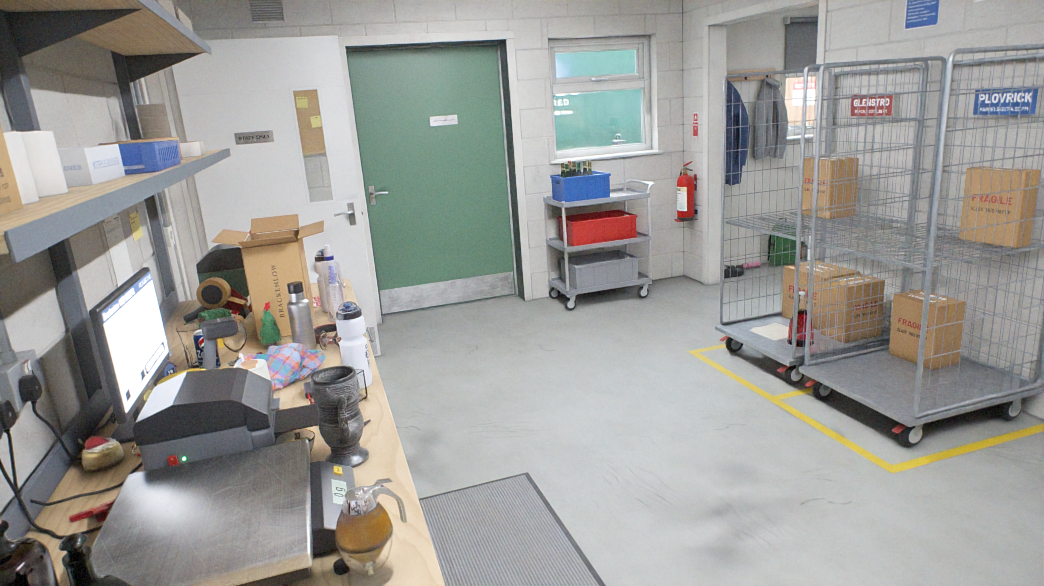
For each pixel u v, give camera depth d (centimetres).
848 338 380.8
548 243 553.1
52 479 140.9
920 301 339.1
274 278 224.4
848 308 375.4
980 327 341.0
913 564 229.5
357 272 445.8
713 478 289.1
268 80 400.9
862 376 336.7
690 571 234.0
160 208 298.9
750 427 330.3
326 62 409.4
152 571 100.5
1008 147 309.9
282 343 223.5
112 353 144.0
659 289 576.1
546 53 526.9
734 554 240.9
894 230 346.6
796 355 363.4
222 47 388.7
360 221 438.7
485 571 240.4
